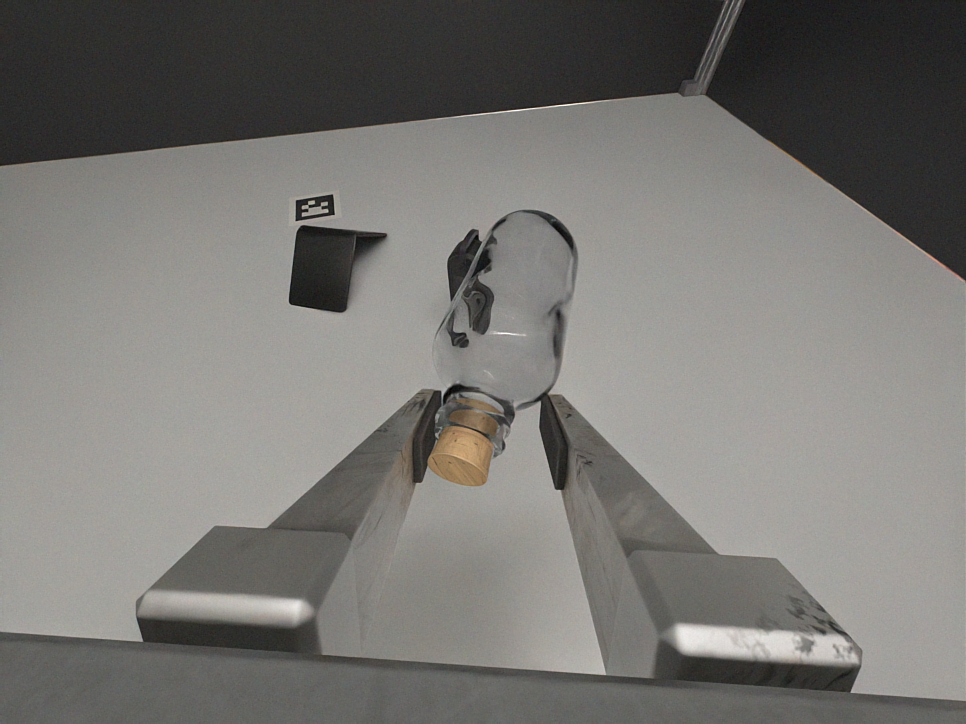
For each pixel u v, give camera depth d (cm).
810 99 45.4
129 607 21.2
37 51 42.6
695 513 23.7
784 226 40.4
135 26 42.6
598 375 29.7
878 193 40.4
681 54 56.6
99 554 22.8
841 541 22.6
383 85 52.0
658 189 44.9
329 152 51.3
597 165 48.3
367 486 5.9
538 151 50.6
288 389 29.4
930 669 19.1
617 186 45.4
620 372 29.9
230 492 24.9
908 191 38.0
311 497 5.5
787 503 23.9
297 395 29.1
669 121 55.2
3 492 25.1
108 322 33.8
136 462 26.2
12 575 22.2
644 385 29.1
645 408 28.0
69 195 46.1
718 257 37.6
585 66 55.2
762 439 26.4
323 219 42.4
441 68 51.8
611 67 56.1
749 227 40.4
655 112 57.0
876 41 38.4
